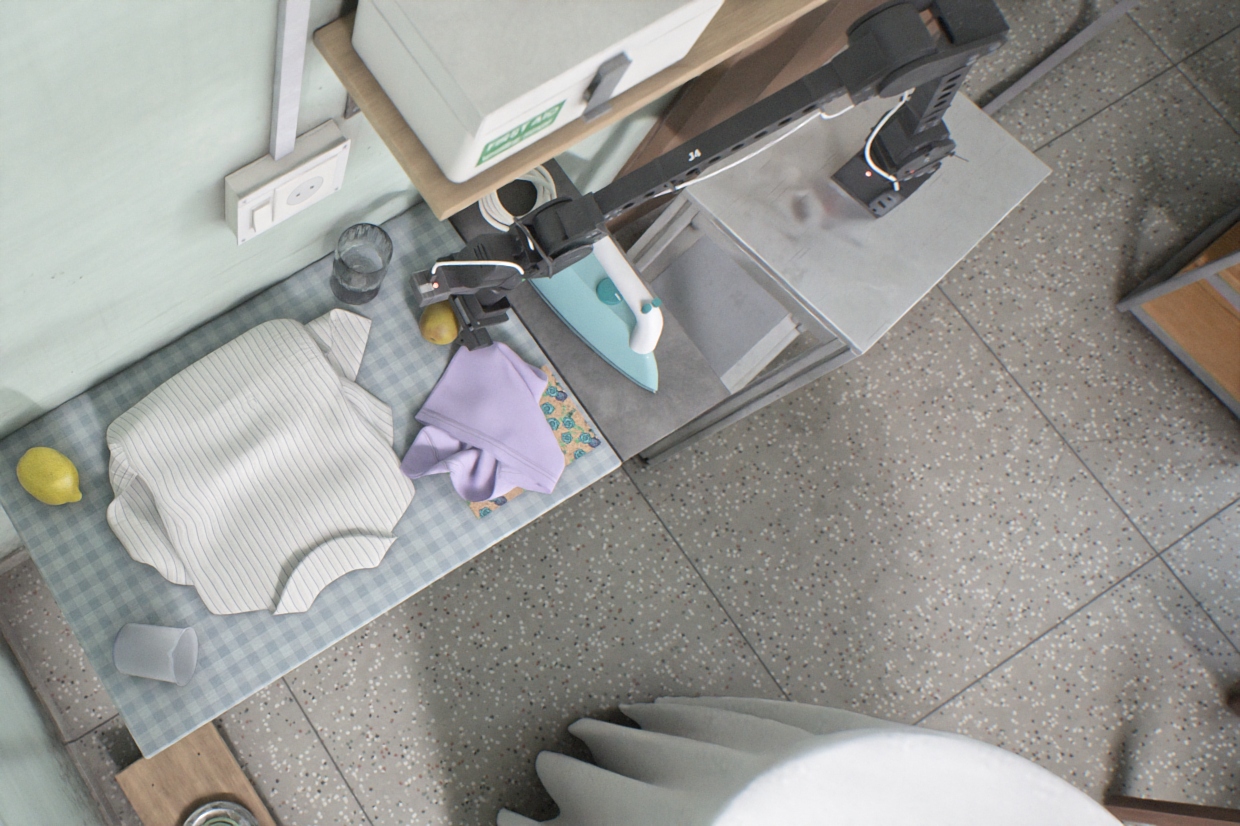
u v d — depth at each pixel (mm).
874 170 1513
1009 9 2598
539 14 837
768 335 2227
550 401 1505
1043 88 2545
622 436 1498
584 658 2206
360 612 1434
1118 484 2307
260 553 1439
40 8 738
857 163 1526
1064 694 2197
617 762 1996
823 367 1608
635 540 2268
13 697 1863
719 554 2262
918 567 2259
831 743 1431
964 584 2251
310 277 1553
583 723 2096
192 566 1422
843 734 1441
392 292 1548
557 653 2209
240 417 1448
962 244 1557
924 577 2254
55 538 1455
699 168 1232
